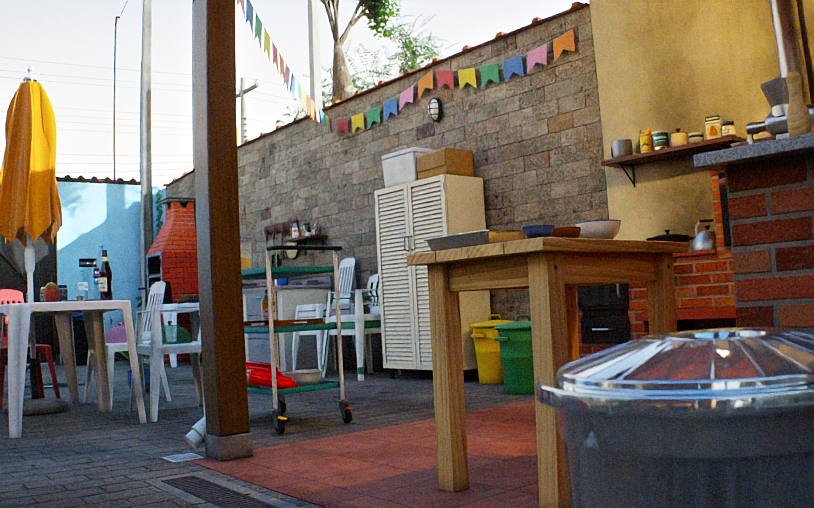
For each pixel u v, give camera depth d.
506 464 2.663
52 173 4.765
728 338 0.829
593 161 5.107
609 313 4.268
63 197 10.180
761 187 1.561
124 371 8.281
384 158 6.274
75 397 5.200
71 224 10.234
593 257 2.193
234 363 3.029
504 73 5.675
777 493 0.718
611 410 0.770
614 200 4.980
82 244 10.322
